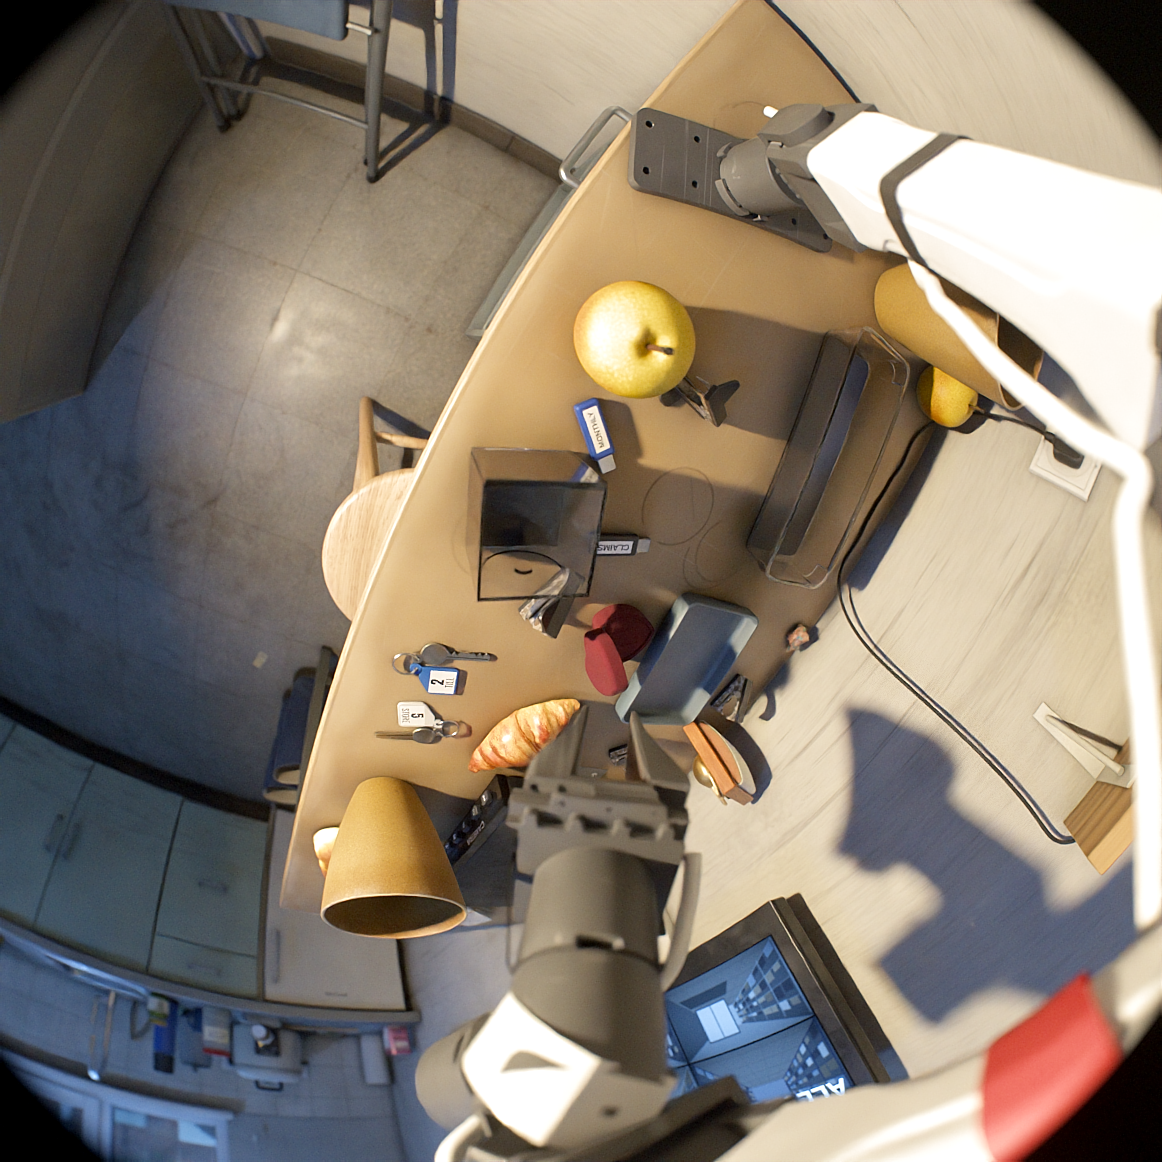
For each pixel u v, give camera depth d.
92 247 0.392
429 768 0.463
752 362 0.333
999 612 0.328
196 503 0.865
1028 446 0.320
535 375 0.296
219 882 1.009
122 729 1.064
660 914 0.178
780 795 0.494
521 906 0.184
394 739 0.427
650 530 0.388
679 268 0.278
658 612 0.439
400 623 0.363
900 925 0.291
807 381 0.355
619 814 0.176
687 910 0.162
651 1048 0.083
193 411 0.763
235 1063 0.649
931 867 0.296
